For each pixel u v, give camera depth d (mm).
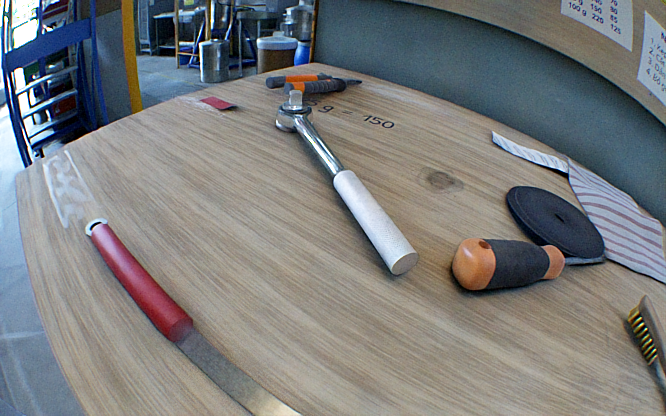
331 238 211
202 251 191
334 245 206
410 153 324
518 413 111
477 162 328
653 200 293
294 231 214
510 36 383
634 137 293
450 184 282
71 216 199
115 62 1398
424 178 285
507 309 169
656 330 100
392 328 158
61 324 126
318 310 165
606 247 221
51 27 2853
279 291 173
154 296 139
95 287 154
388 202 250
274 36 3019
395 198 255
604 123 332
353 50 585
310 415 117
